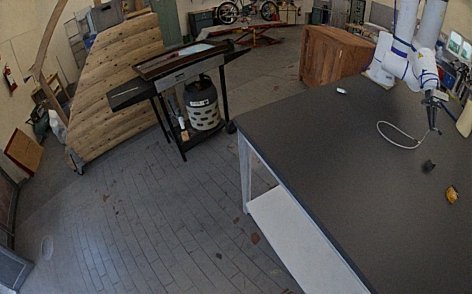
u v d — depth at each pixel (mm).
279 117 597
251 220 1177
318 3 5869
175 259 974
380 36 662
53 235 912
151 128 1949
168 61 1136
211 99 1470
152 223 1161
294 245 830
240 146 697
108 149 1686
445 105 655
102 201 1269
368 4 3861
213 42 1307
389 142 481
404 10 355
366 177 403
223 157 1601
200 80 1445
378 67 750
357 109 617
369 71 817
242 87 2464
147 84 1041
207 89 1418
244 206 1129
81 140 1396
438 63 2745
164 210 1244
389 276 205
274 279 863
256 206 1023
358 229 309
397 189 357
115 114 1545
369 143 487
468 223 164
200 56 1116
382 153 452
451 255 142
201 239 1086
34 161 1488
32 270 507
